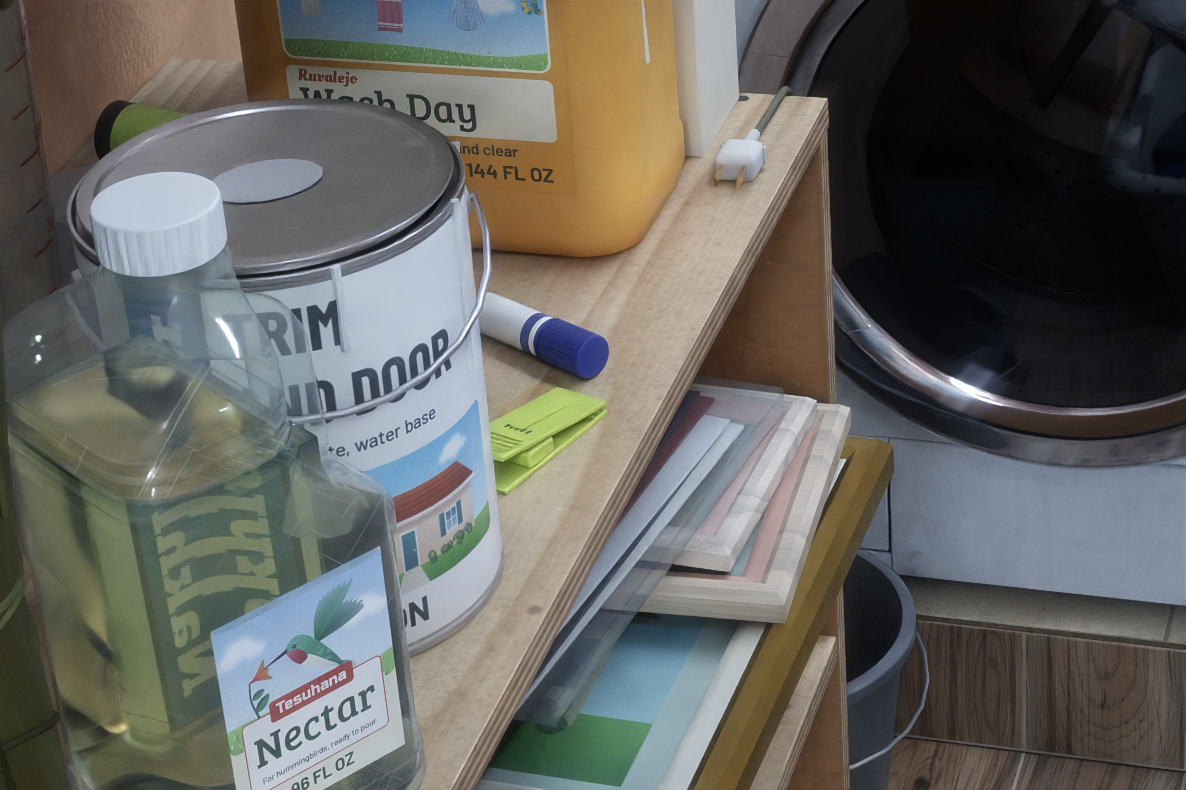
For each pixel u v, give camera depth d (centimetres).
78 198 124.8
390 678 115.5
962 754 285.4
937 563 281.9
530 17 152.8
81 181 127.2
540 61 153.9
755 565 168.2
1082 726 281.5
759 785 179.9
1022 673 280.5
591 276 158.3
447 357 123.4
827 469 176.2
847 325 265.2
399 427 123.8
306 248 119.8
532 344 149.9
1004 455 267.7
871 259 264.9
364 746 115.9
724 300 156.3
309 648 112.1
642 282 157.3
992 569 280.4
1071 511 274.6
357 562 112.1
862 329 265.3
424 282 122.2
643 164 158.9
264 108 131.5
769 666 161.7
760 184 166.3
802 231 178.5
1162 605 280.2
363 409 121.4
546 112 155.3
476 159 158.0
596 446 143.2
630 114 156.3
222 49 195.3
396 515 125.5
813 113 173.8
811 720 187.7
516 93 155.3
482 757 124.3
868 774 256.4
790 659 163.1
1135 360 262.5
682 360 149.8
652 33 158.3
